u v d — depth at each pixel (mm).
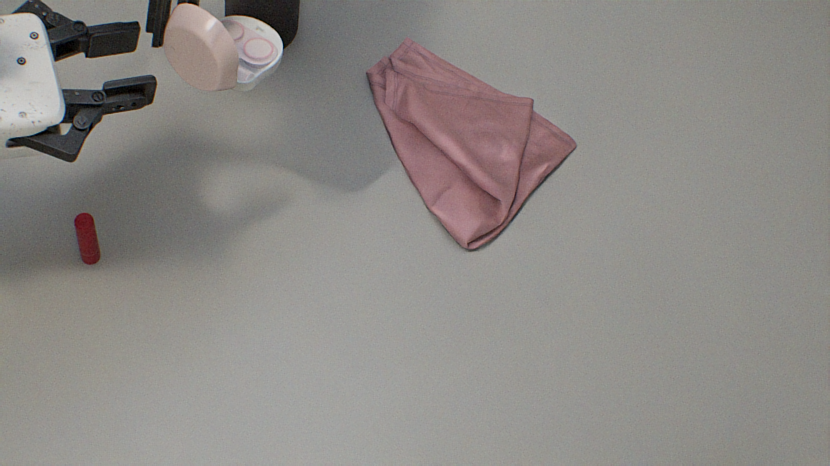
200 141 1359
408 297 1296
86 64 1393
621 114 1428
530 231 1345
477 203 1332
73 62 1393
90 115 959
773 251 1362
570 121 1416
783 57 1493
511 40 1462
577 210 1363
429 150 1364
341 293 1291
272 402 1229
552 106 1424
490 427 1238
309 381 1243
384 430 1226
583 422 1249
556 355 1280
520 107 1408
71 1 1432
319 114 1389
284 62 1418
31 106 933
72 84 1379
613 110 1429
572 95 1433
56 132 982
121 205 1314
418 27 1458
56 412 1201
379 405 1238
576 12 1491
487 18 1474
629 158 1401
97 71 1390
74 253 1283
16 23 963
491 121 1386
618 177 1388
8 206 1301
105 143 1347
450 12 1473
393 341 1271
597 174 1387
